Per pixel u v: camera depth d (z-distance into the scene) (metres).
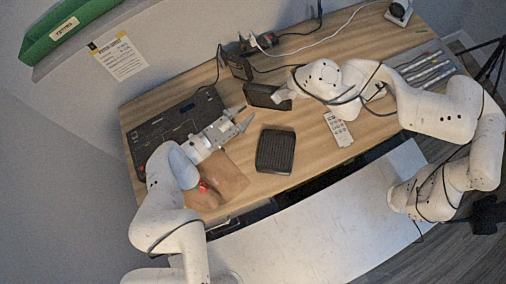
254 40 0.996
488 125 0.361
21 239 0.575
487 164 0.335
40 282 0.556
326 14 1.098
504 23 1.169
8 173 0.637
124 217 1.295
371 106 0.893
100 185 1.215
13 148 0.703
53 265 0.657
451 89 0.387
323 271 0.851
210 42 1.047
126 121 1.086
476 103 0.344
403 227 0.840
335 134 0.874
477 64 1.712
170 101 1.074
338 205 0.934
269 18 1.042
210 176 0.910
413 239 0.811
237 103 1.005
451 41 1.837
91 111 1.090
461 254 1.236
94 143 1.298
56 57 0.544
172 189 0.560
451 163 0.519
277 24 1.089
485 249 1.176
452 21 1.550
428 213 0.535
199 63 1.130
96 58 0.864
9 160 0.663
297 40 1.067
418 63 0.902
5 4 0.482
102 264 0.921
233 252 0.945
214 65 1.099
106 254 0.986
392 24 1.013
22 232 0.594
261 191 0.863
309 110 0.937
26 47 0.561
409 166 0.921
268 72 1.032
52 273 0.631
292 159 0.855
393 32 0.995
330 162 0.852
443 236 1.334
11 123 0.727
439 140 1.587
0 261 0.444
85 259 0.838
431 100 0.395
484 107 0.372
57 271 0.659
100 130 1.231
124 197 1.398
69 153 1.062
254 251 0.932
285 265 0.889
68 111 1.017
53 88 0.871
